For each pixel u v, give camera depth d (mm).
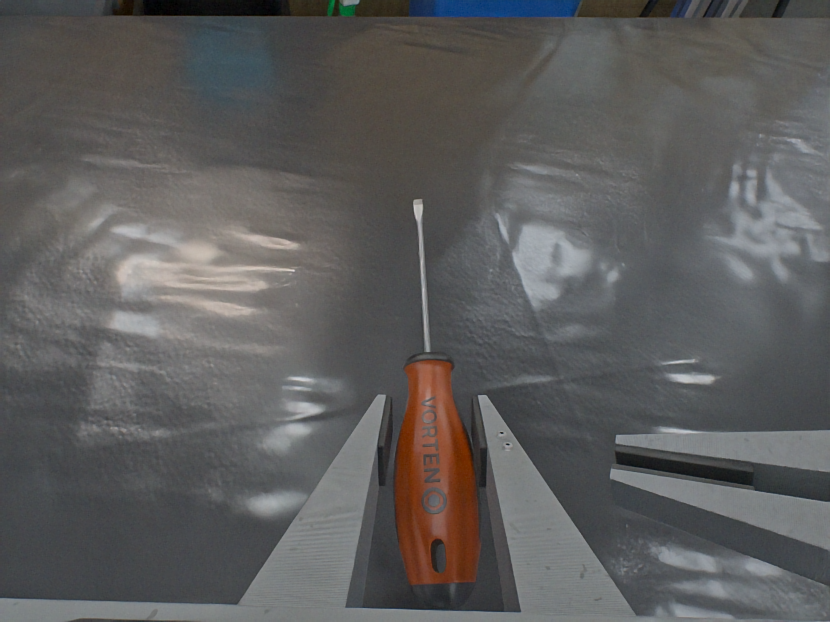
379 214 395
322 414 300
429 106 480
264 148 425
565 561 105
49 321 316
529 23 589
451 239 388
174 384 301
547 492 127
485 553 267
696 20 636
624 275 385
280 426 294
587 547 109
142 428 285
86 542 251
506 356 335
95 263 344
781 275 402
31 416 283
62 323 316
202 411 294
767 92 556
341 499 126
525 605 95
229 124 437
